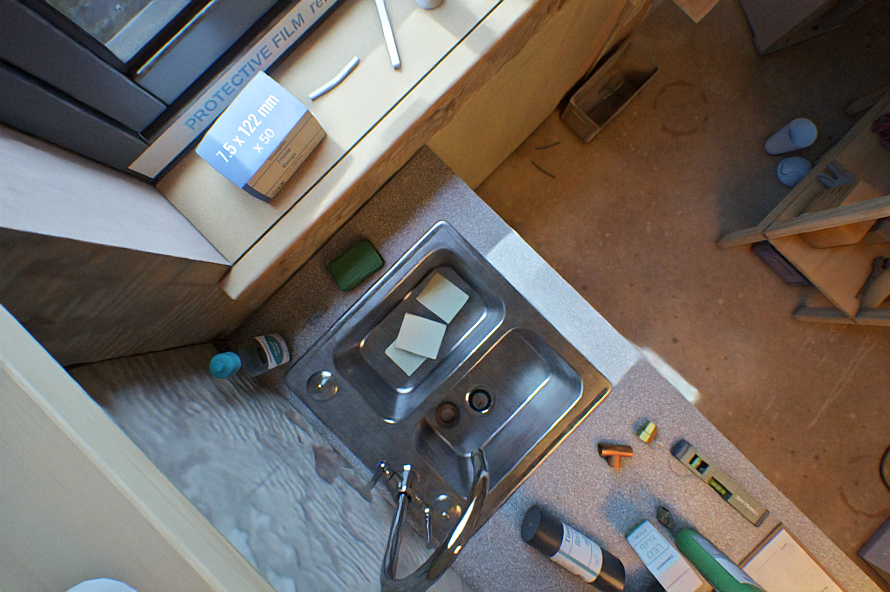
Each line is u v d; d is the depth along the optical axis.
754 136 1.703
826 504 1.641
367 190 0.743
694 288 1.677
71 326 0.402
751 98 1.710
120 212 0.418
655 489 0.752
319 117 0.560
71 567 0.153
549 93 1.353
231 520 0.455
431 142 0.806
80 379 0.446
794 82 1.713
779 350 1.667
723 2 1.727
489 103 0.907
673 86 1.712
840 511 1.640
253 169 0.481
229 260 0.552
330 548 0.544
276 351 0.693
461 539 0.407
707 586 0.745
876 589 0.744
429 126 0.738
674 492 0.751
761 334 1.669
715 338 1.669
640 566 0.746
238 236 0.553
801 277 1.571
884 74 1.714
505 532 0.749
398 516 0.595
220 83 0.510
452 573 0.740
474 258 0.767
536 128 1.705
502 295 0.764
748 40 1.720
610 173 1.697
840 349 1.667
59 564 0.153
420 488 0.750
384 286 0.765
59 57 0.368
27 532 0.153
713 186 1.695
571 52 1.143
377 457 0.752
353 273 0.734
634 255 1.683
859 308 1.416
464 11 0.566
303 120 0.493
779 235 1.381
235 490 0.494
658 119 1.707
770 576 0.740
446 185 0.775
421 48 0.564
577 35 1.049
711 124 1.706
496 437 0.910
